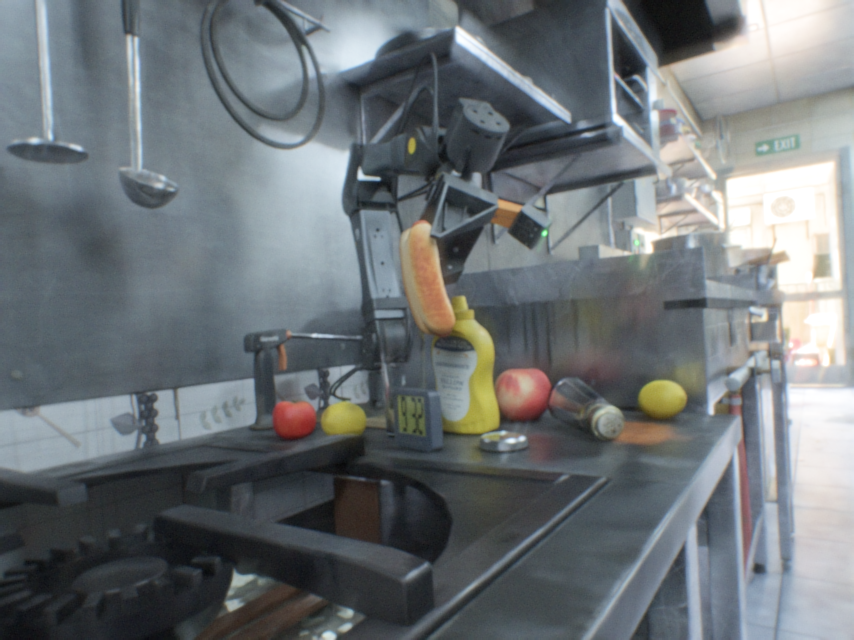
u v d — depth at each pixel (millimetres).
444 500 511
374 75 1280
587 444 697
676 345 917
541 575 345
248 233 1057
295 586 333
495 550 381
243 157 1054
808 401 4518
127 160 874
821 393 4883
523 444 687
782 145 5376
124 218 866
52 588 472
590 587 326
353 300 1289
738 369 1014
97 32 845
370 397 998
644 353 945
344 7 1306
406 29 1507
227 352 1008
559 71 1666
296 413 832
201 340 966
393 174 953
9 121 747
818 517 2047
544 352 1042
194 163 969
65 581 485
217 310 995
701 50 2657
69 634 380
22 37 764
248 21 1077
